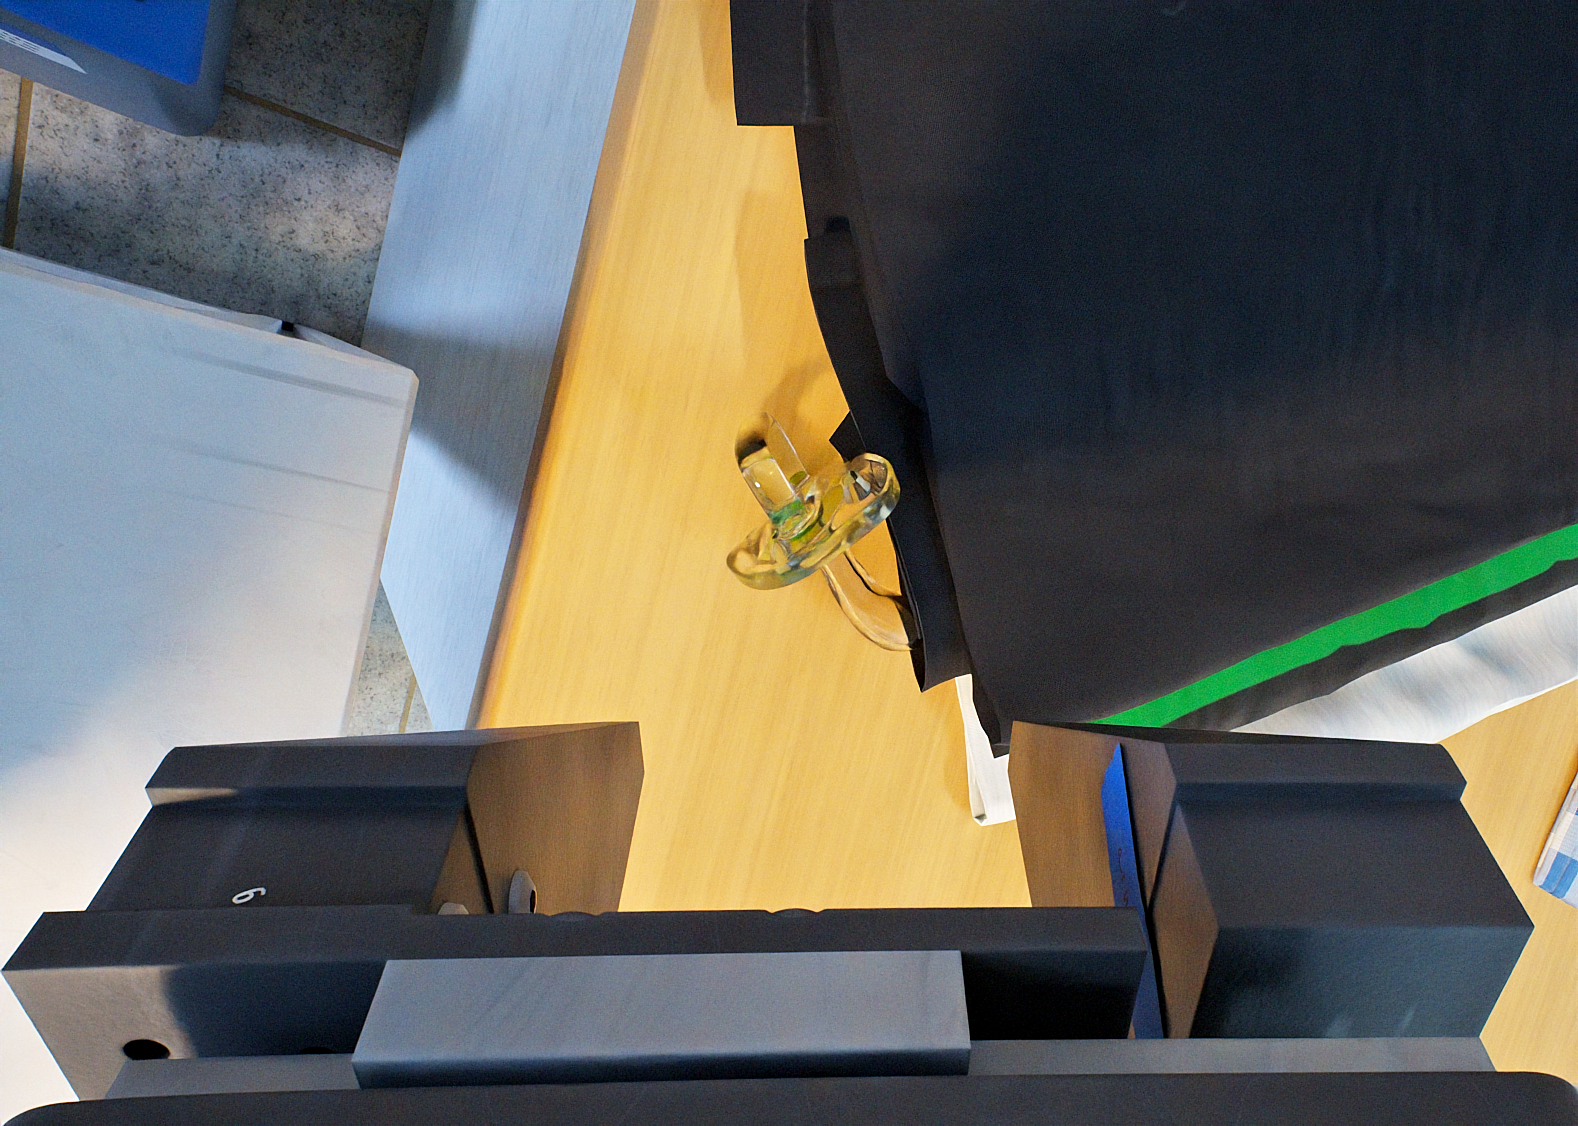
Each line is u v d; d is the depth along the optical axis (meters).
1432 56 0.307
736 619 0.289
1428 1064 0.089
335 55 1.001
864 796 0.315
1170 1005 0.109
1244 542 0.309
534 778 0.127
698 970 0.086
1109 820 0.129
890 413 0.268
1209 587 0.302
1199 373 0.295
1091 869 0.140
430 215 0.686
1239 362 0.301
